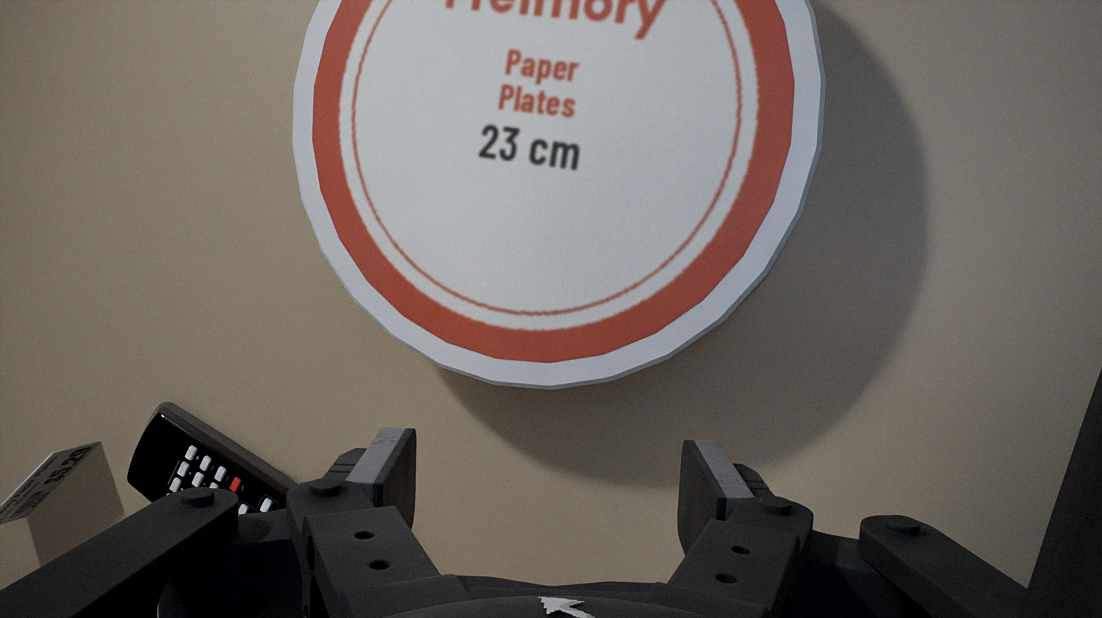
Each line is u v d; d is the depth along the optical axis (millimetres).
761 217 328
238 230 441
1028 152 343
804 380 369
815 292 367
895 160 356
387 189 368
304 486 137
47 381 477
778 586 98
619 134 341
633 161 340
